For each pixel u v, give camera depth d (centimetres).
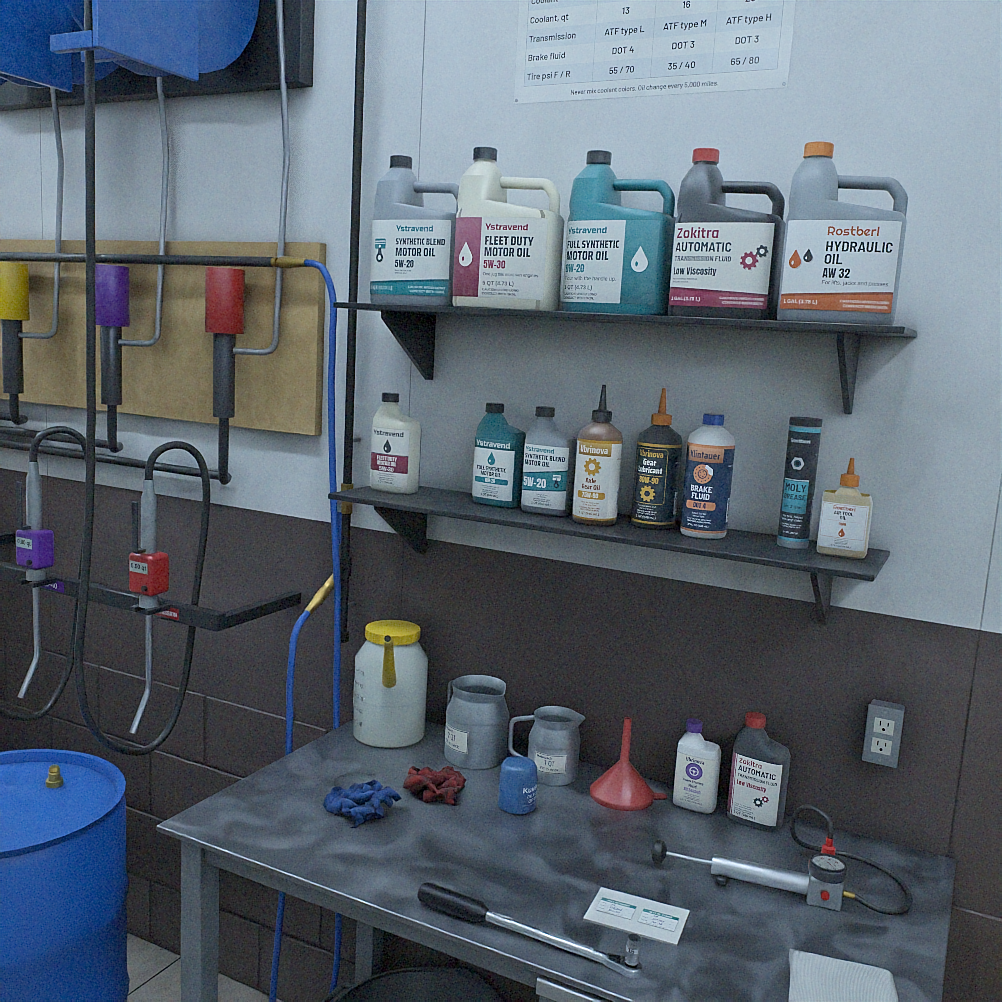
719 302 173.5
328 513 238.9
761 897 166.0
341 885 162.4
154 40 194.4
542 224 184.9
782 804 188.3
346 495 207.4
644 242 179.3
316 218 229.9
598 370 202.6
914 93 170.0
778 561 166.9
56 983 193.7
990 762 177.5
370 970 239.9
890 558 181.1
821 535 173.6
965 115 166.8
